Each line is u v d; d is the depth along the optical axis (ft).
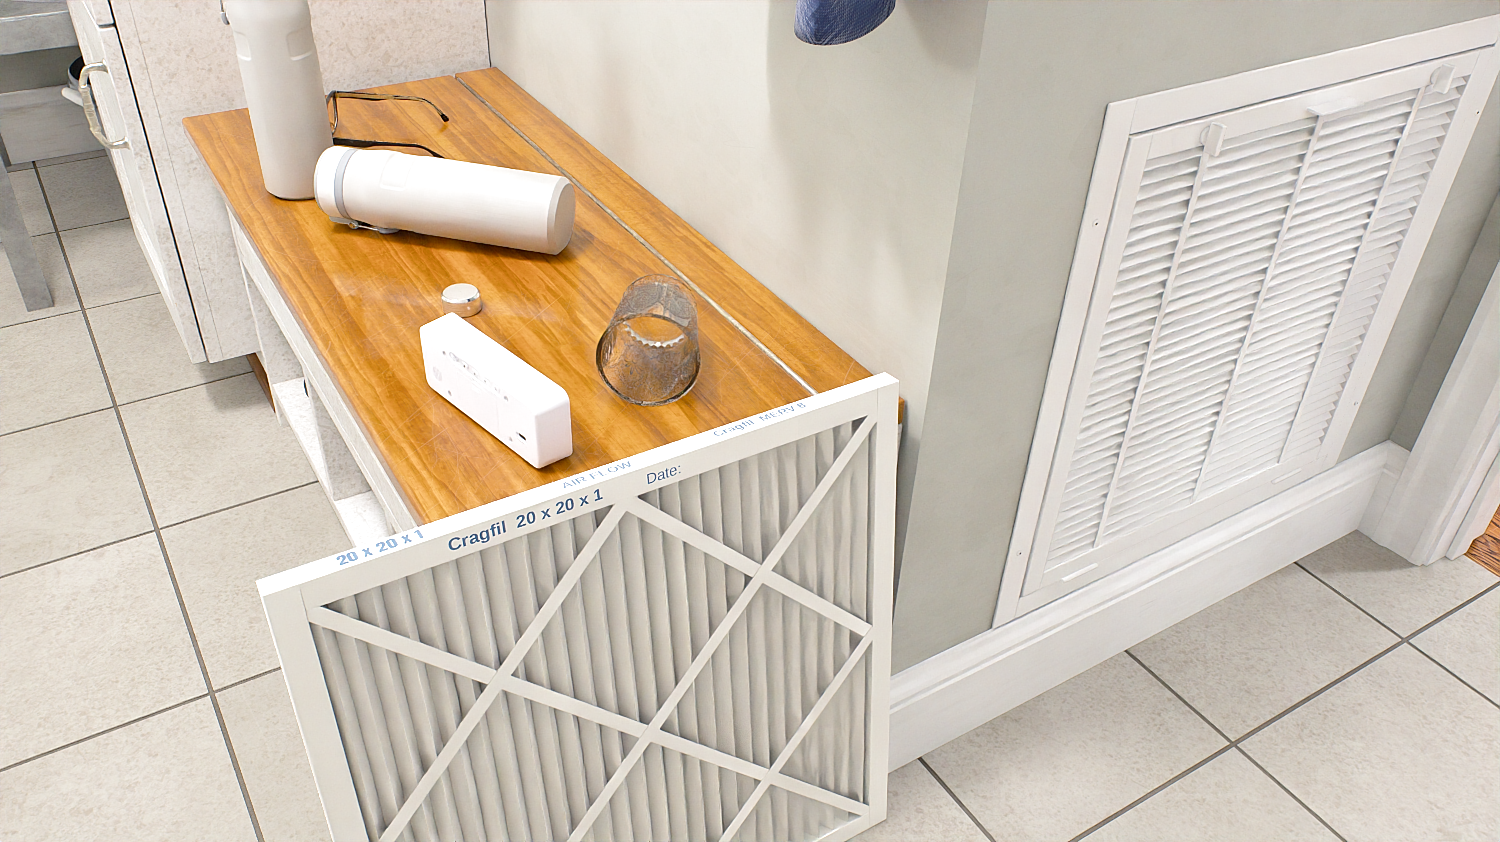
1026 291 3.198
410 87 5.018
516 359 2.998
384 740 2.764
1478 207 4.373
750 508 3.090
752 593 3.179
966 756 4.182
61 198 7.372
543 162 4.458
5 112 7.569
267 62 3.823
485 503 2.862
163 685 4.301
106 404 5.662
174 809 3.886
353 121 4.702
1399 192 4.016
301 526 5.018
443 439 3.059
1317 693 4.487
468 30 5.195
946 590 3.785
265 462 5.355
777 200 3.577
